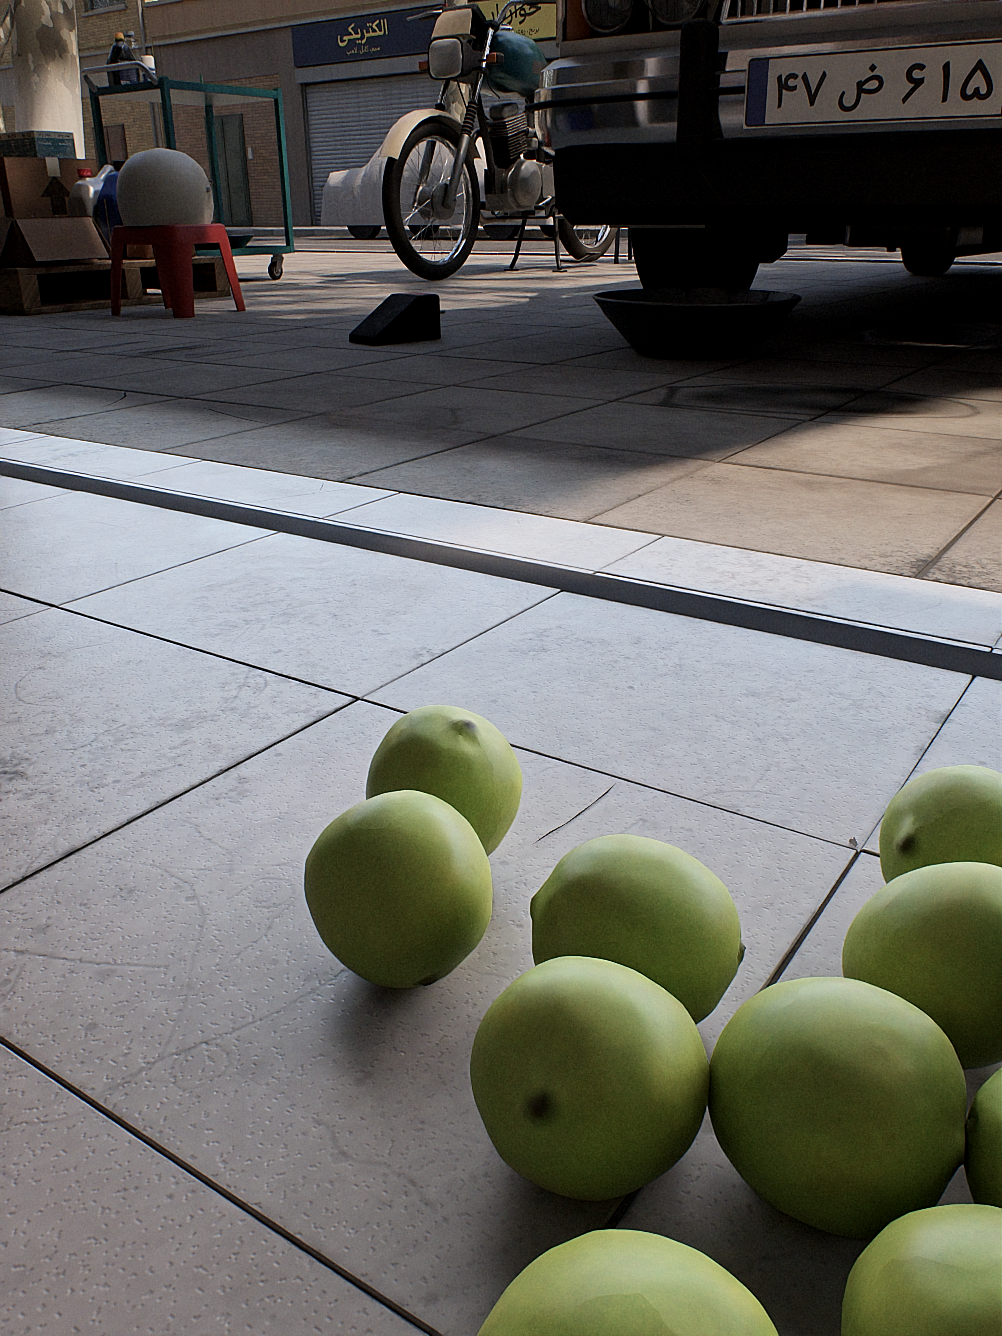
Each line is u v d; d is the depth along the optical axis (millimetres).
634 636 712
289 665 672
